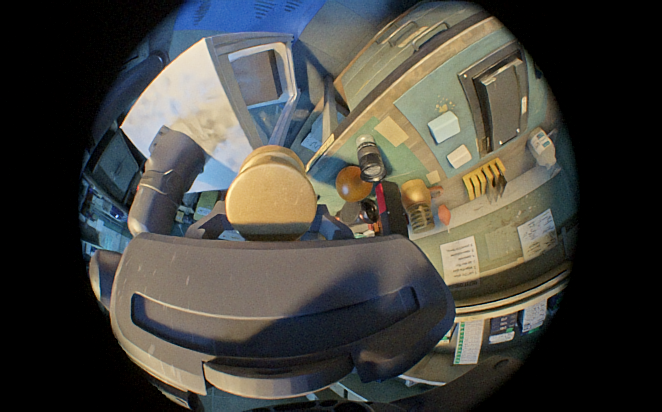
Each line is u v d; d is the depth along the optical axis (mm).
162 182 149
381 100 156
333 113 399
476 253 374
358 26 335
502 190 213
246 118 228
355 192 262
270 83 470
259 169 72
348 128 205
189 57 62
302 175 83
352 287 57
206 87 123
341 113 626
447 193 388
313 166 288
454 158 215
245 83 440
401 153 248
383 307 53
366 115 181
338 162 277
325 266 63
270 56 363
